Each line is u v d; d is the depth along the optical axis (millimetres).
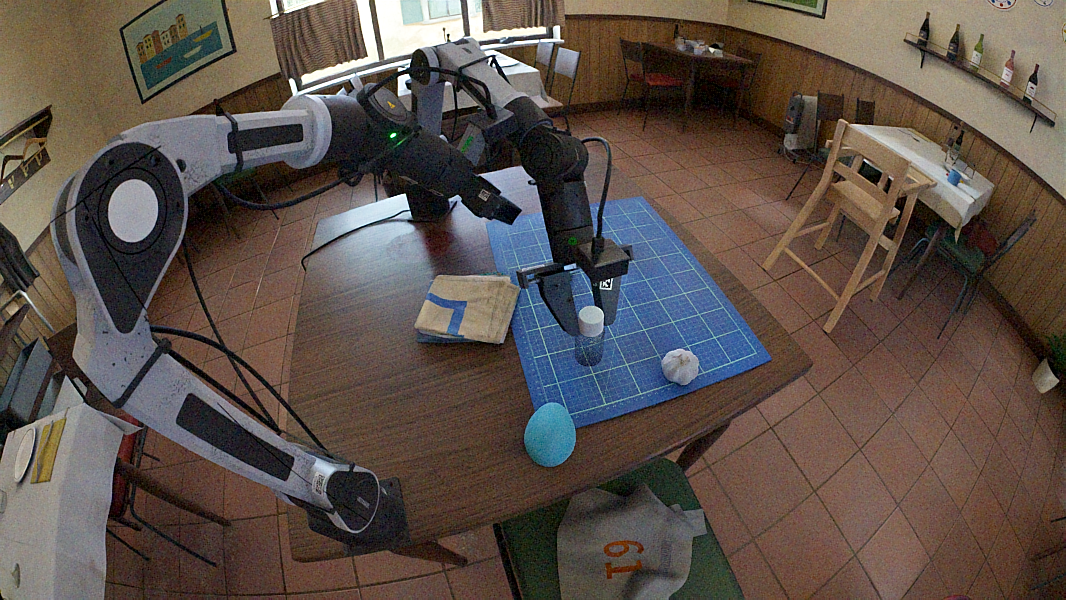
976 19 870
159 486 581
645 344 531
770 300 1596
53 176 856
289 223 2261
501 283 610
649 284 619
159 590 532
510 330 561
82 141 1132
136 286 87
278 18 1788
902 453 962
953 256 1196
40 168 696
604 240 371
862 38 1872
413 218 788
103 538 268
